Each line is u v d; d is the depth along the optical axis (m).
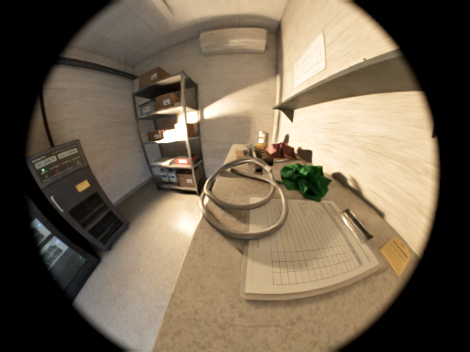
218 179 0.349
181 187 1.475
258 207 0.212
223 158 1.604
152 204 1.222
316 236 0.128
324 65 0.243
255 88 1.037
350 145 0.244
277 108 0.732
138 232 0.763
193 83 0.943
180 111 1.084
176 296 0.060
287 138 0.871
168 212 1.129
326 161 0.397
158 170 1.892
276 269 0.095
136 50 0.499
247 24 0.472
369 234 0.073
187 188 1.457
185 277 0.086
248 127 1.321
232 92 1.097
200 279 0.087
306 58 0.342
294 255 0.108
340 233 0.116
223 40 0.604
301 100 0.425
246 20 0.413
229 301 0.063
